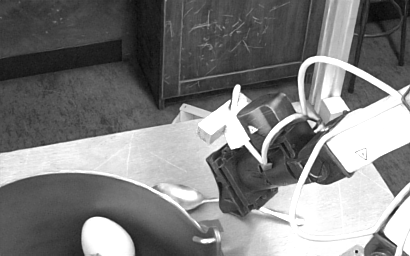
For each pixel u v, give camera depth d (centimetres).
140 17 275.6
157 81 268.1
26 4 263.8
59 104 272.5
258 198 113.7
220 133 110.1
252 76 274.1
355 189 127.9
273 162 105.4
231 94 281.4
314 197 126.1
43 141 258.4
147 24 267.6
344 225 122.0
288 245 118.5
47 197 97.0
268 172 106.5
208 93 278.8
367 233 97.8
